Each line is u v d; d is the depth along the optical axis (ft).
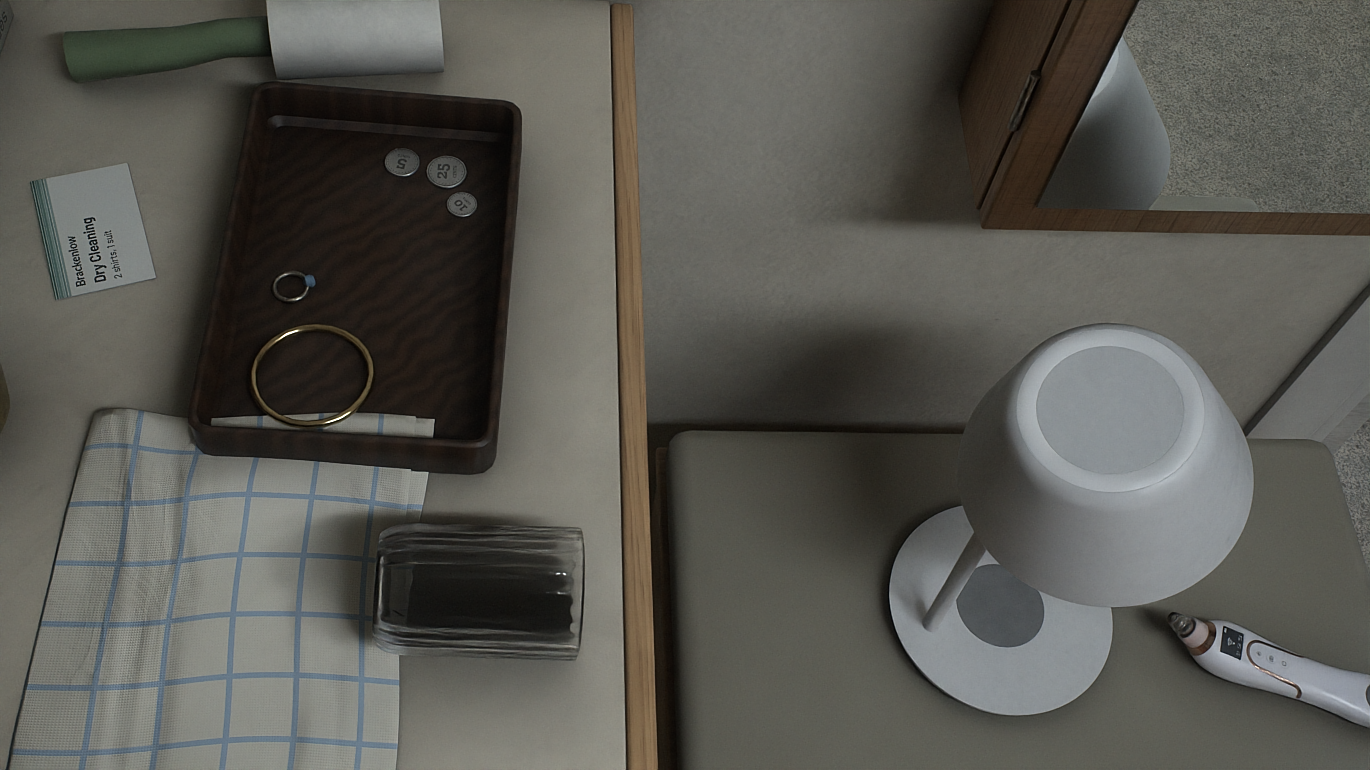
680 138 3.821
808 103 3.727
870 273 4.359
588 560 2.653
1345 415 5.125
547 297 2.927
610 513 2.704
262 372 2.768
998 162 3.406
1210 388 3.239
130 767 2.402
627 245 3.007
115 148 3.012
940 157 3.925
